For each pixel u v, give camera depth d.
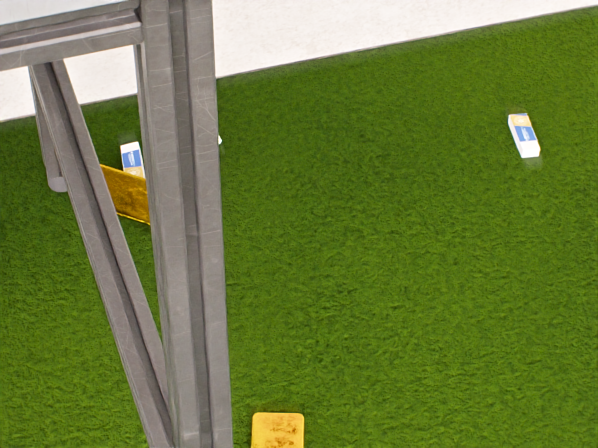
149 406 1.110
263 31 1.715
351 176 1.622
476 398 1.393
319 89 1.733
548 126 1.690
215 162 0.709
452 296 1.491
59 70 1.410
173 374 0.835
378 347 1.439
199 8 0.635
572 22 1.841
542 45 1.804
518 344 1.444
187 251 0.762
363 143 1.663
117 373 1.410
